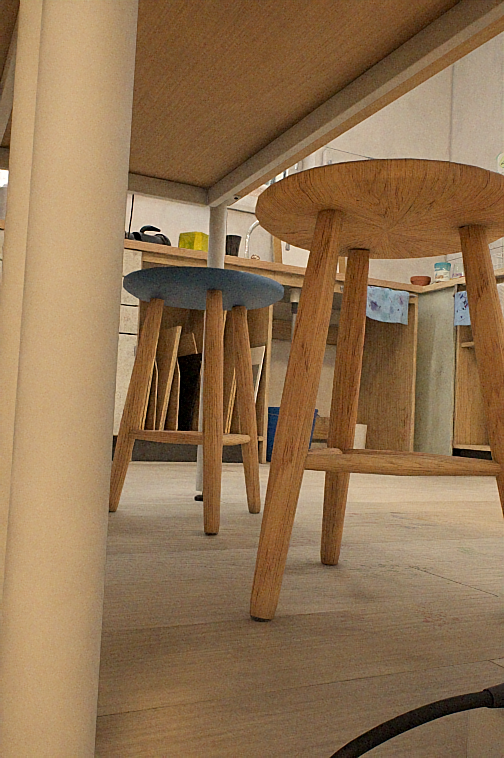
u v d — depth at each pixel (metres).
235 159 1.389
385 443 3.515
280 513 0.672
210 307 1.214
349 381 0.901
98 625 0.278
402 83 1.048
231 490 1.838
